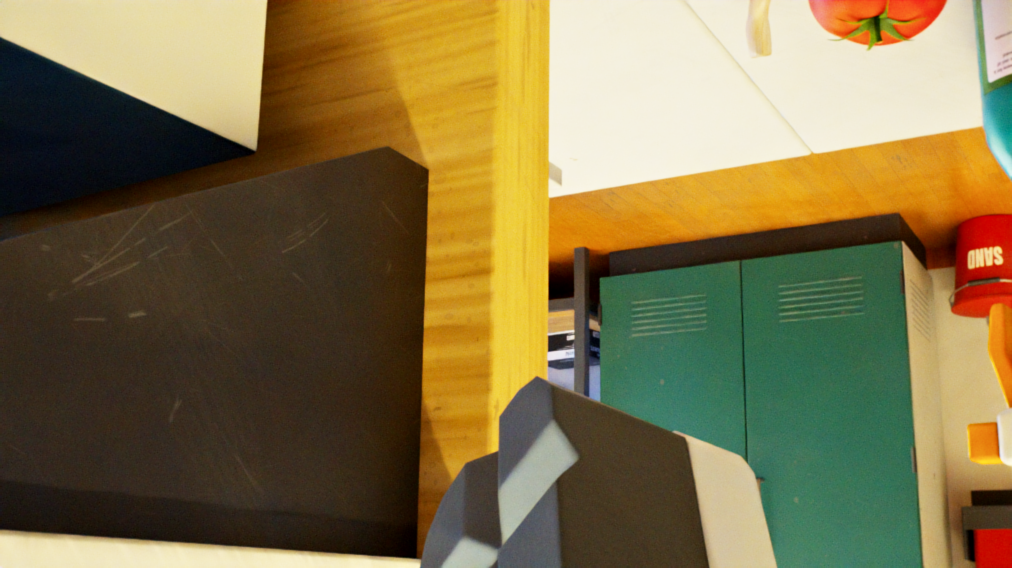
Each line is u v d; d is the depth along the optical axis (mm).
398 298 393
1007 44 525
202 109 371
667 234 3958
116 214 290
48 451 265
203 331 312
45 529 262
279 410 335
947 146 3158
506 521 71
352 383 366
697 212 3729
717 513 69
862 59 649
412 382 395
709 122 738
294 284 346
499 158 406
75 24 333
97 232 284
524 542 64
